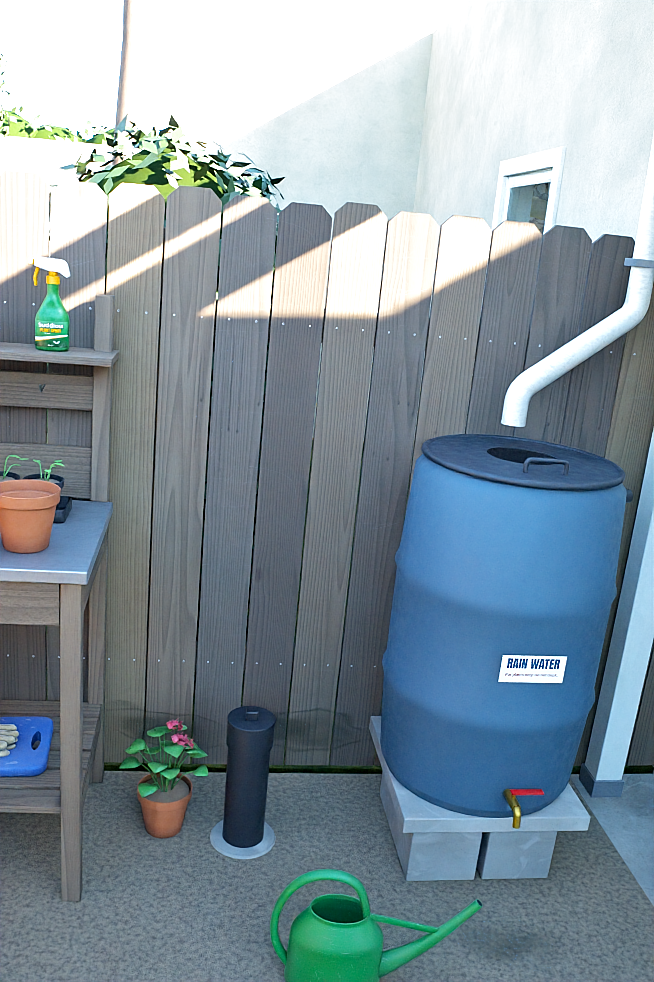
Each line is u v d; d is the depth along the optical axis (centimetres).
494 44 514.2
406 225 228.8
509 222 231.9
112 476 238.1
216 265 225.7
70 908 208.0
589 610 205.4
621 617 262.8
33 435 232.2
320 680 264.0
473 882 230.9
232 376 234.5
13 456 211.3
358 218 226.8
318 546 251.5
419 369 240.4
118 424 234.3
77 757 199.1
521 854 231.3
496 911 221.0
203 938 203.3
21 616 187.9
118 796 252.3
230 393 235.7
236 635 256.3
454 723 212.1
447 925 188.5
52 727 231.8
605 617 214.6
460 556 203.5
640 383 249.7
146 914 208.8
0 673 250.4
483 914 219.5
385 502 250.3
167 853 230.9
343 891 223.3
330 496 247.7
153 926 205.3
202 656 256.9
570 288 239.1
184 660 256.5
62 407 226.2
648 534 250.0
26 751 219.0
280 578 252.9
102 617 242.5
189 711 261.5
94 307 224.8
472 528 200.8
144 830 239.0
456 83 594.3
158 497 241.4
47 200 215.9
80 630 190.4
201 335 230.3
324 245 227.7
